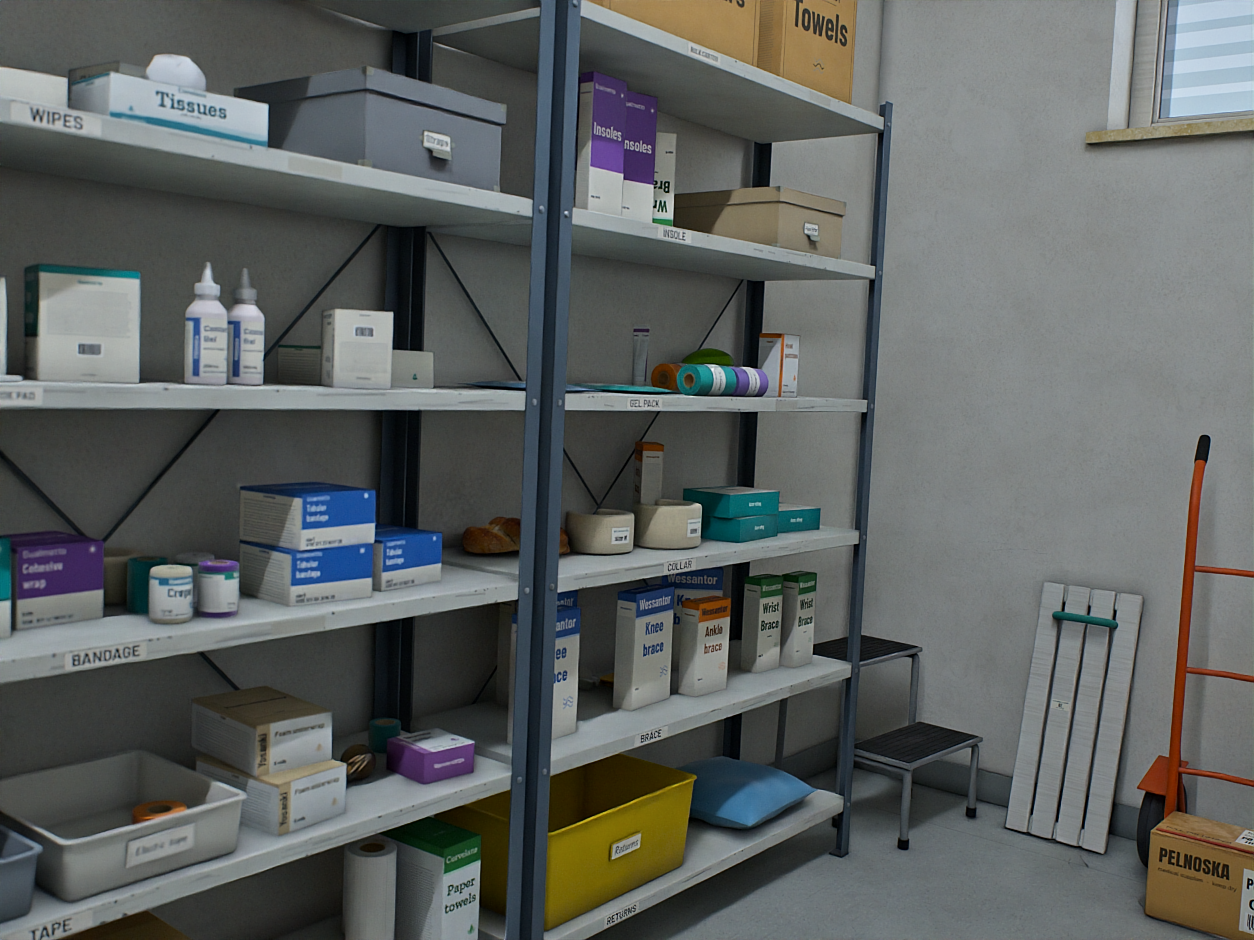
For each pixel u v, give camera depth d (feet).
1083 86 11.319
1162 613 11.046
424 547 6.966
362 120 6.145
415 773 7.034
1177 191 10.847
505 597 7.101
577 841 7.896
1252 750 10.624
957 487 12.209
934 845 10.896
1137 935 9.268
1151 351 11.028
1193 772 10.043
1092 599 11.303
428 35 7.793
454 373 8.423
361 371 6.343
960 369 12.148
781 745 11.623
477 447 8.649
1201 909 9.340
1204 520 10.801
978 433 12.056
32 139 5.109
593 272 9.439
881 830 11.204
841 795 10.618
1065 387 11.515
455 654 8.653
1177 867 9.437
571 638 8.004
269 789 6.165
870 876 10.151
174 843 5.631
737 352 11.024
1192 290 10.798
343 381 6.315
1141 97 11.541
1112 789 10.878
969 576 12.163
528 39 7.750
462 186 6.585
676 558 8.382
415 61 7.717
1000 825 11.467
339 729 7.916
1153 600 11.090
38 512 6.300
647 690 8.832
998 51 11.802
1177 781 10.091
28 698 6.341
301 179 5.920
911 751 11.040
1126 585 11.232
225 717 6.394
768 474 11.589
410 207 6.812
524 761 7.324
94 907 5.305
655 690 8.919
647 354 10.033
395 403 6.354
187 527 6.959
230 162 5.511
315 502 6.238
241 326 5.997
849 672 10.382
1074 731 11.162
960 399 12.159
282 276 7.303
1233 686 10.701
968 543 12.158
